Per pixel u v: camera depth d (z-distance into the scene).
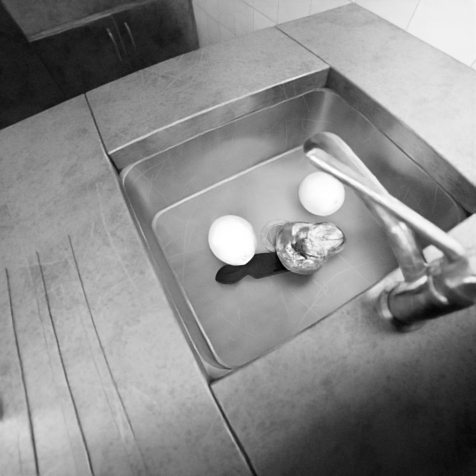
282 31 0.509
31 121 0.429
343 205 0.523
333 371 0.238
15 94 1.201
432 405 0.218
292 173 0.564
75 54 1.202
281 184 0.552
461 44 0.425
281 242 0.447
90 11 1.103
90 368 0.250
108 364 0.251
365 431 0.213
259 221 0.517
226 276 0.451
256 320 0.437
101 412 0.231
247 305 0.449
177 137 0.419
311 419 0.221
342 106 0.471
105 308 0.277
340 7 0.548
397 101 0.396
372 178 0.222
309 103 0.498
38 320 0.273
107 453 0.216
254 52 0.474
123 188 0.386
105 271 0.296
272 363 0.245
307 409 0.225
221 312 0.446
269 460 0.209
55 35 1.108
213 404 0.232
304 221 0.512
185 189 0.529
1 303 0.281
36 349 0.259
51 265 0.303
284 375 0.240
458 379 0.225
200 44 1.442
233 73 0.446
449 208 0.367
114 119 0.411
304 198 0.476
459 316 0.250
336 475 0.201
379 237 0.488
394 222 0.209
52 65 1.189
